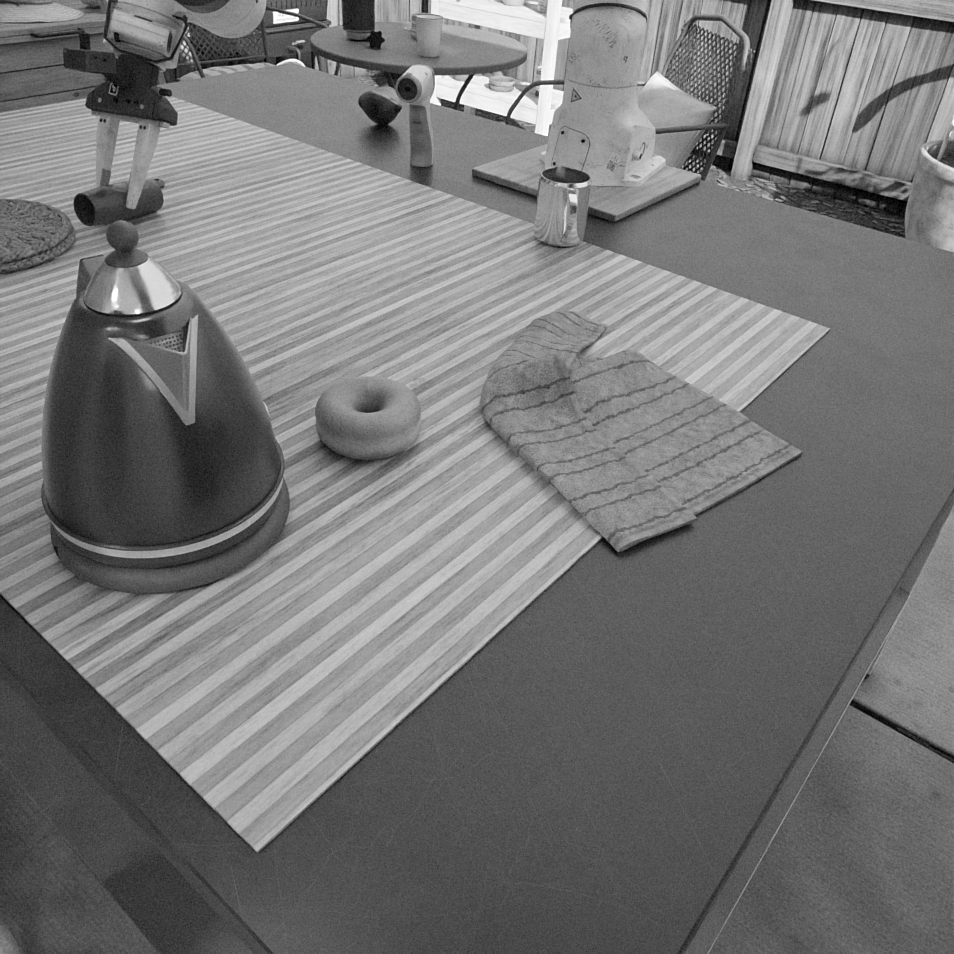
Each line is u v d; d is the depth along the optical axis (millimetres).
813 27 3594
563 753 511
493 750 510
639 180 1329
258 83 1757
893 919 1219
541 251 1124
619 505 690
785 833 1316
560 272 1073
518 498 701
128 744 498
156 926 933
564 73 4420
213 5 977
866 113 3603
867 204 3756
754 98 3767
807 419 832
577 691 549
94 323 524
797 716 543
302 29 4063
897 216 3679
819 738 1185
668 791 495
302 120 1559
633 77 1263
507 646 576
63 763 1085
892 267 1159
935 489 751
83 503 556
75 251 1037
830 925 1207
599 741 519
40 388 790
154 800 471
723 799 492
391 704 529
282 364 851
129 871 979
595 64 1237
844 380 899
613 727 528
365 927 423
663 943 426
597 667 566
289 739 504
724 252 1166
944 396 884
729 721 537
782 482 745
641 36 1234
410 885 442
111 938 1136
